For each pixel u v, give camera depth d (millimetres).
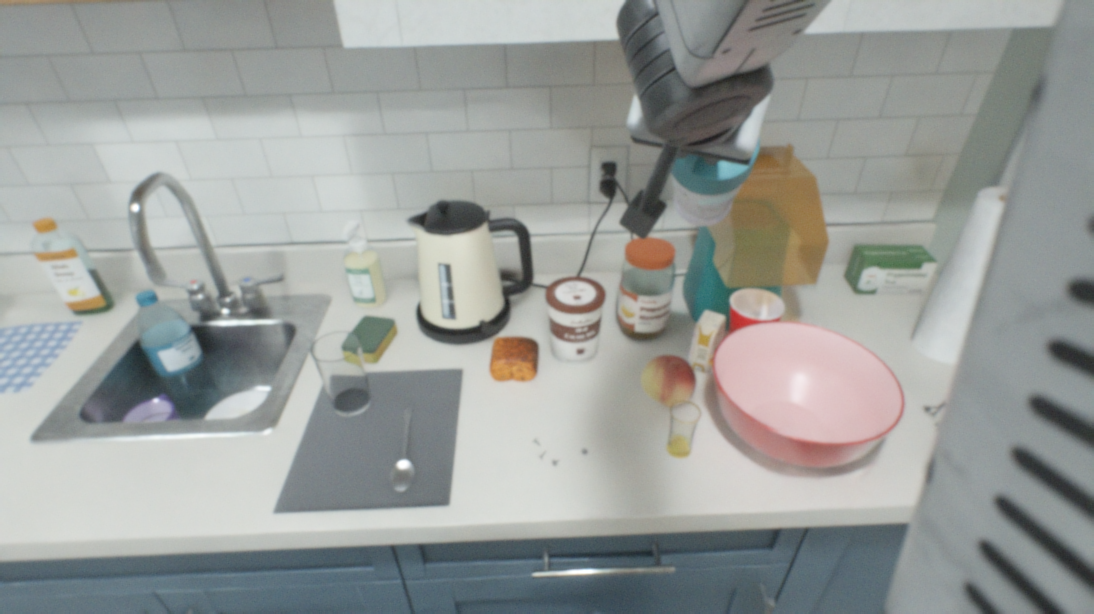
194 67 991
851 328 1073
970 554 77
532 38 692
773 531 863
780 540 864
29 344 1086
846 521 791
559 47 991
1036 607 67
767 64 306
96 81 999
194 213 1024
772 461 836
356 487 809
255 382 1204
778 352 934
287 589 901
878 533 862
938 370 979
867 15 689
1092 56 61
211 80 1005
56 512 793
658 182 418
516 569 888
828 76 1035
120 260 1184
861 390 867
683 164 562
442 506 788
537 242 1191
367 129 1064
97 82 1001
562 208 1173
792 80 1037
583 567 891
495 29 684
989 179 1173
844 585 966
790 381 930
